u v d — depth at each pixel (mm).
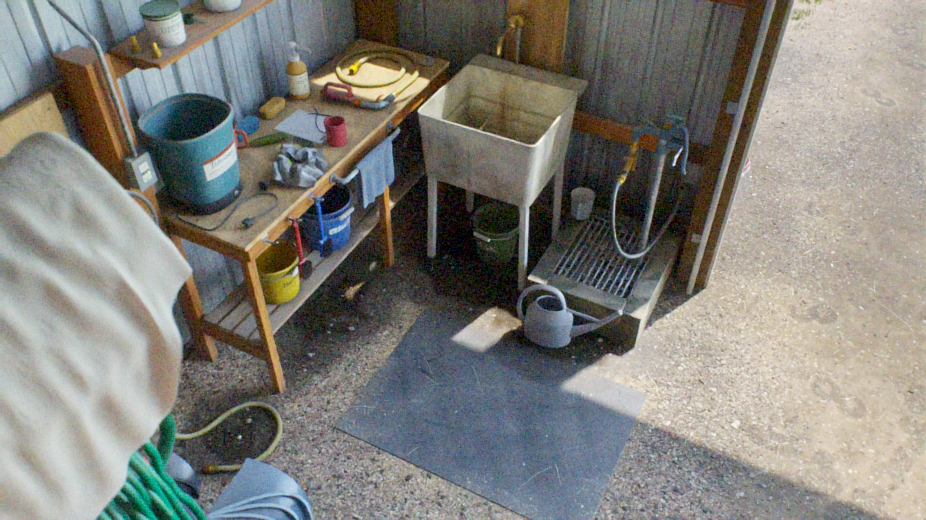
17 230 1365
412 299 3700
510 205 4173
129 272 1468
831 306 3671
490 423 3180
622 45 3385
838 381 3343
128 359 1452
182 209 2793
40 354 1328
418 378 3349
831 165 4500
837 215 4165
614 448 3094
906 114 4904
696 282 3766
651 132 3155
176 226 2840
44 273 1355
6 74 2283
